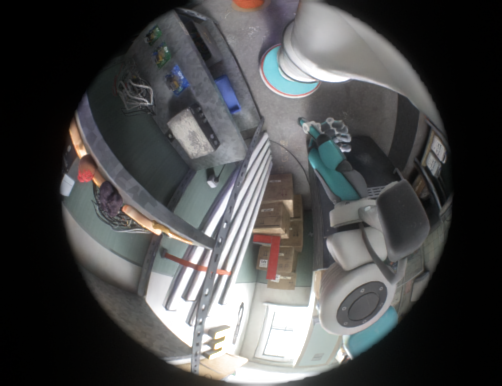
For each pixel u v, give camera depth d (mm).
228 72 502
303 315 832
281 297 1066
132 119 285
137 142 339
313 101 656
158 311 222
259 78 600
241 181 442
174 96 318
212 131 435
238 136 455
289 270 993
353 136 757
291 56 100
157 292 289
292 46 82
